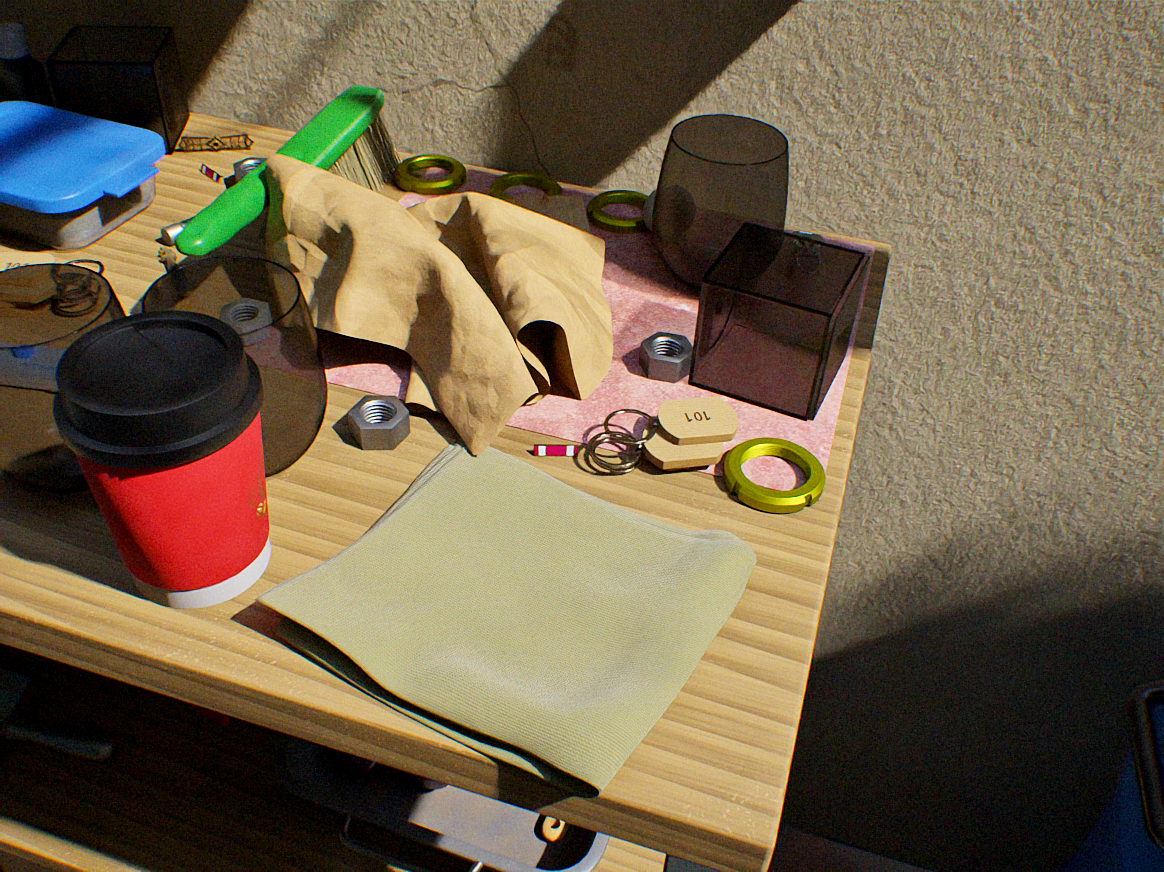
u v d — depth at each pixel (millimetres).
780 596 544
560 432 633
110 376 461
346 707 482
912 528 997
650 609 514
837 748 1216
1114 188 761
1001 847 1232
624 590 528
